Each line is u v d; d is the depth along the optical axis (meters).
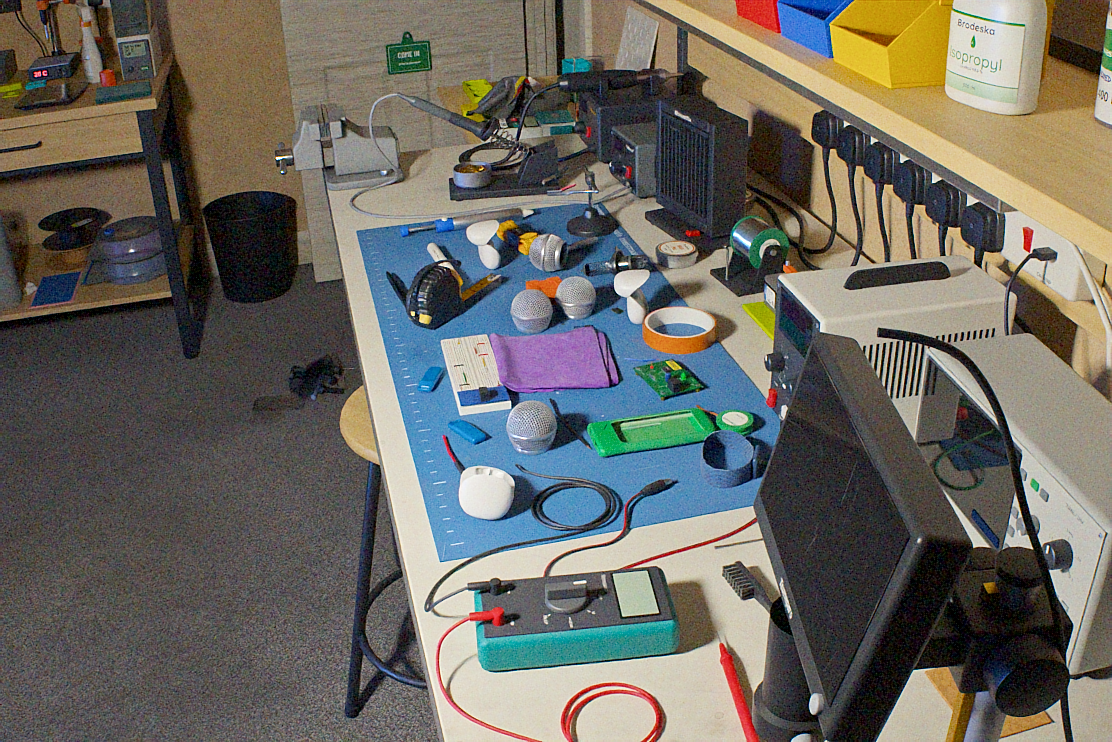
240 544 2.476
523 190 1.767
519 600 0.868
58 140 2.912
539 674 0.844
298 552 2.447
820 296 1.048
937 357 0.957
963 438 0.919
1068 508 0.770
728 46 1.196
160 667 2.125
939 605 0.408
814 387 0.525
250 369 3.212
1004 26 0.802
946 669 0.822
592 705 0.813
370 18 3.377
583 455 1.108
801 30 1.043
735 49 1.179
